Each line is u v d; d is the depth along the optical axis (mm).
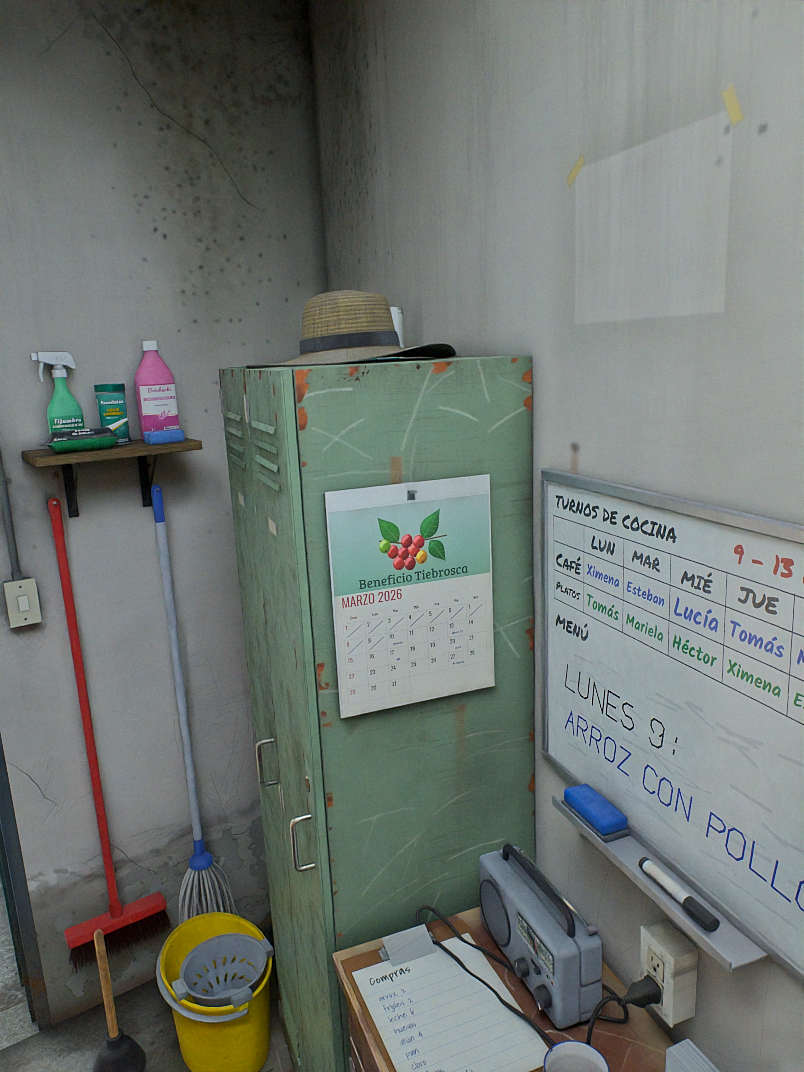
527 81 1201
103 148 1922
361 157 1908
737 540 899
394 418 1218
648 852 1123
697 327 932
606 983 1251
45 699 2063
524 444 1310
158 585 2181
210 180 2076
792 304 803
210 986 2279
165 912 2266
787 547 833
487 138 1335
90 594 2082
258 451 1376
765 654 881
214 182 2083
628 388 1066
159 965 2101
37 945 2162
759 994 974
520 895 1254
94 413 2013
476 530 1296
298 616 1234
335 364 1339
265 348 2239
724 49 844
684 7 889
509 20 1226
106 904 2252
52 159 1866
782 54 778
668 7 912
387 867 1379
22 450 1934
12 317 1874
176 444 1939
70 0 1832
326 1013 1438
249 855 2490
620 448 1099
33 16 1797
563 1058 1062
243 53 2069
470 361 1245
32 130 1833
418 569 1271
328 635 1251
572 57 1090
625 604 1114
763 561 867
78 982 2244
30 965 2161
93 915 2236
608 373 1103
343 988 1286
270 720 1622
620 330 1067
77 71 1864
